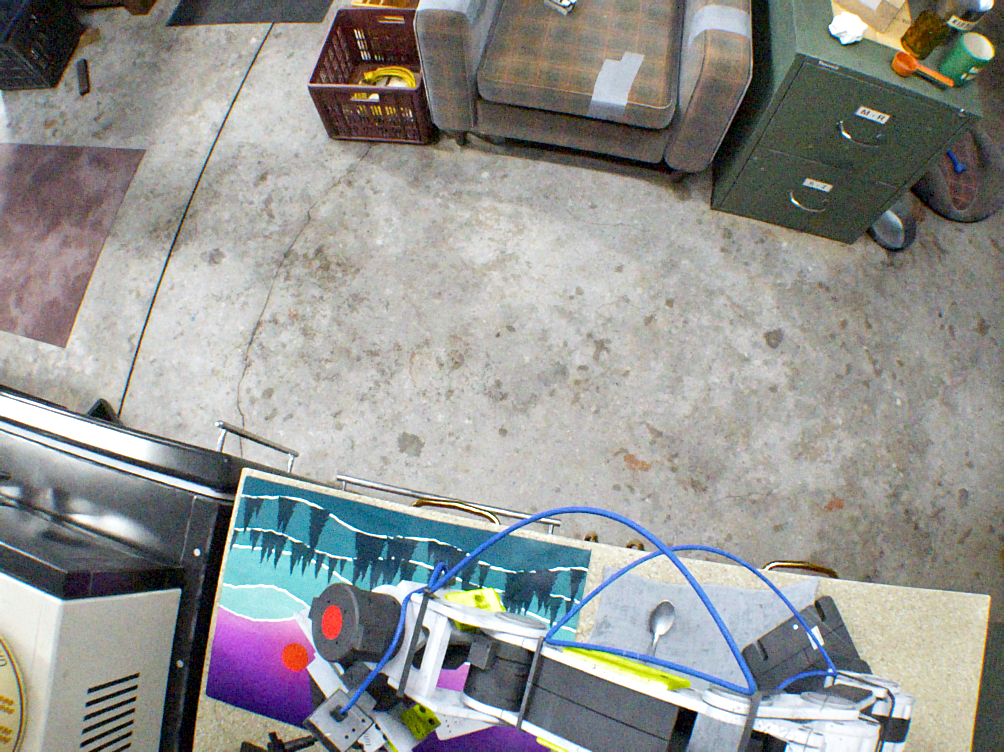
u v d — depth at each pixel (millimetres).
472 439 1642
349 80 1897
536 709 413
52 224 1832
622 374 1675
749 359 1679
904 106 1133
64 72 2011
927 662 655
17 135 1945
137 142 1898
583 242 1765
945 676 649
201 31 2015
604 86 1402
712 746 644
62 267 1789
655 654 673
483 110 1582
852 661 590
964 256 1751
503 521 1592
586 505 1598
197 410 1671
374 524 712
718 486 1602
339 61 1773
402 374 1684
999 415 1626
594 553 702
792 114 1288
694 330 1700
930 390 1649
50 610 489
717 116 1374
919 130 1185
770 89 1277
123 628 602
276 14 2011
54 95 1983
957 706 639
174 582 717
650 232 1770
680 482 1606
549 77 1412
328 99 1656
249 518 714
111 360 1711
